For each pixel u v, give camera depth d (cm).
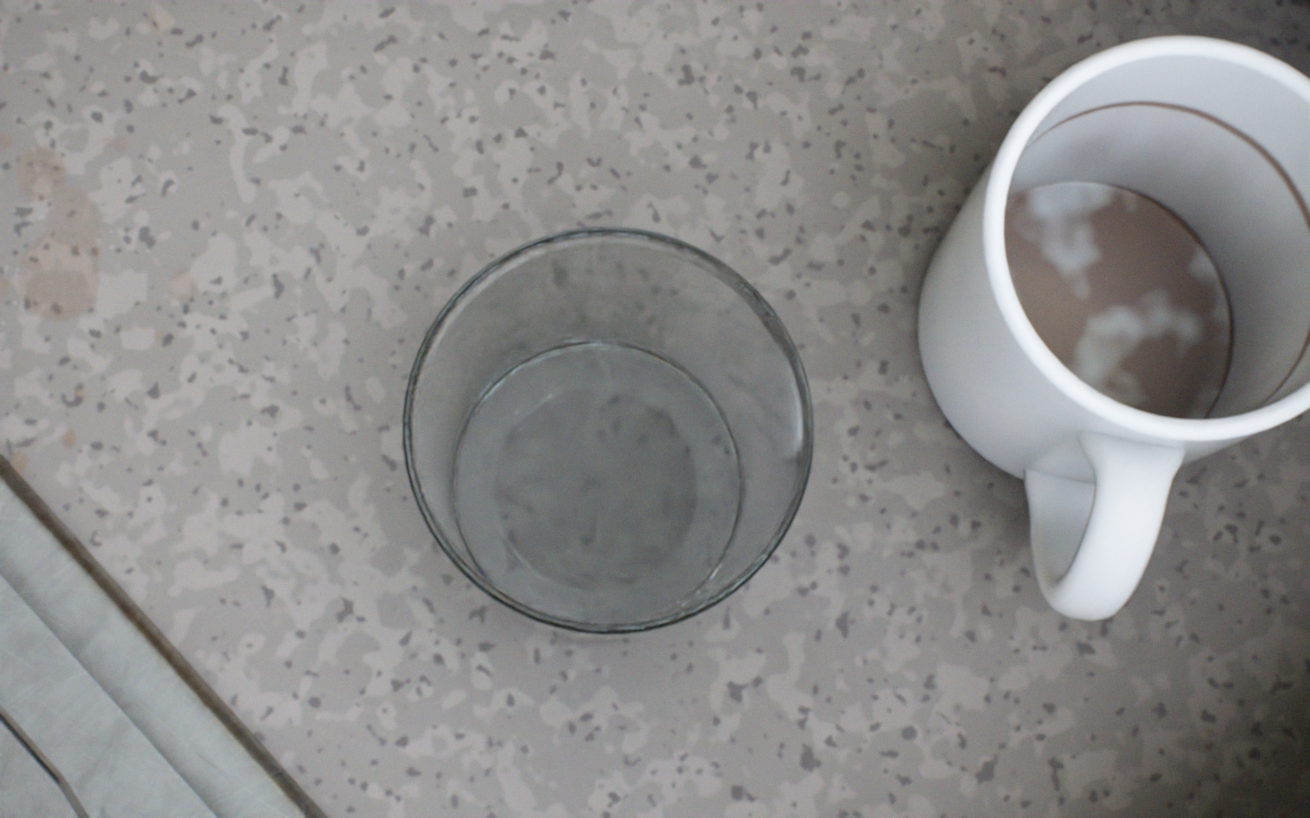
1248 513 53.4
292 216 53.7
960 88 54.9
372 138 54.1
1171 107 48.4
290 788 51.2
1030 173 52.1
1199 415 53.2
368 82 54.3
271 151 54.0
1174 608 53.0
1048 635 52.8
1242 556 53.3
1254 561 53.3
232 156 53.9
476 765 51.7
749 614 52.6
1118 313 53.5
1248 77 45.8
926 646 52.6
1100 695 52.6
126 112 54.0
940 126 54.7
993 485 53.3
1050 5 55.4
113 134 53.9
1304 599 53.2
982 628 52.7
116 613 51.6
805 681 52.4
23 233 53.4
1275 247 50.1
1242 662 52.8
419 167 54.0
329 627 52.1
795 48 54.9
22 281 53.2
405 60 54.5
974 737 52.3
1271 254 50.4
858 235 54.2
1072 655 52.7
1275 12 55.6
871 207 54.3
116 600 51.7
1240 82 46.2
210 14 54.5
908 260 54.1
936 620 52.7
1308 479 53.6
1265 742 52.5
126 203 53.6
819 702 52.3
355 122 54.2
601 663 52.2
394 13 54.7
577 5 54.9
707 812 51.8
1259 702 52.7
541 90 54.5
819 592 52.7
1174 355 53.4
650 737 52.0
